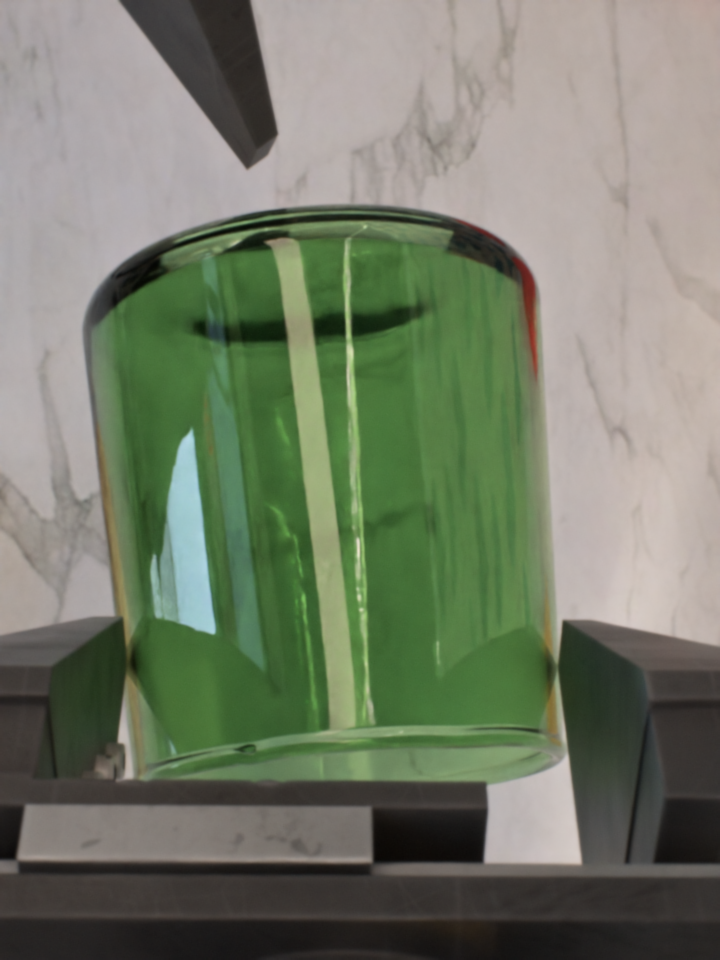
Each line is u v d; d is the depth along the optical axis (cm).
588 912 22.5
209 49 35.1
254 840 23.2
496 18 61.7
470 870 23.6
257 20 61.2
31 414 56.9
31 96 60.0
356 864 23.0
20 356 57.4
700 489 57.3
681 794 24.3
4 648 28.0
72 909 22.4
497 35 61.5
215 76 35.7
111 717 32.6
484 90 60.9
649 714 25.4
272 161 59.8
